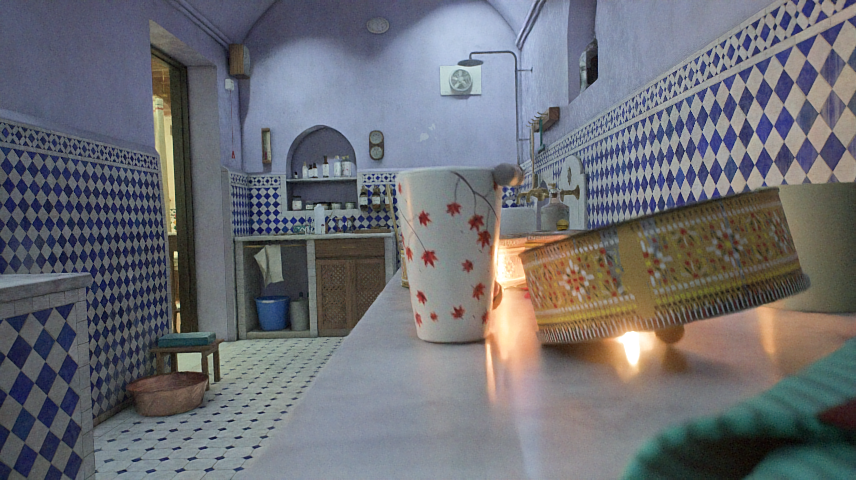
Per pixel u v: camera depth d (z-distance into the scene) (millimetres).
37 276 1282
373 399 326
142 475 2140
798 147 1124
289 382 3343
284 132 5003
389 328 540
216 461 2250
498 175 451
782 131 1174
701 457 192
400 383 356
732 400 306
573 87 3254
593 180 2582
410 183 459
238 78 4816
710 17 1578
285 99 4992
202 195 4526
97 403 2714
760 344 433
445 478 224
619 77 2358
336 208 5047
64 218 2518
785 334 466
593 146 2567
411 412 302
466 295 461
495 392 332
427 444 258
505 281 820
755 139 1274
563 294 396
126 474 2152
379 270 5002
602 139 2426
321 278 4615
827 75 1036
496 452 247
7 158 2202
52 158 2464
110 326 2837
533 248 416
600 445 251
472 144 4987
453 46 4956
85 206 2675
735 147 1359
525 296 724
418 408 308
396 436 269
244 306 4629
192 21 4043
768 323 513
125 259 2991
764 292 352
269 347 4310
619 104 2194
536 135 4297
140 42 3318
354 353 441
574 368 380
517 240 832
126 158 3068
